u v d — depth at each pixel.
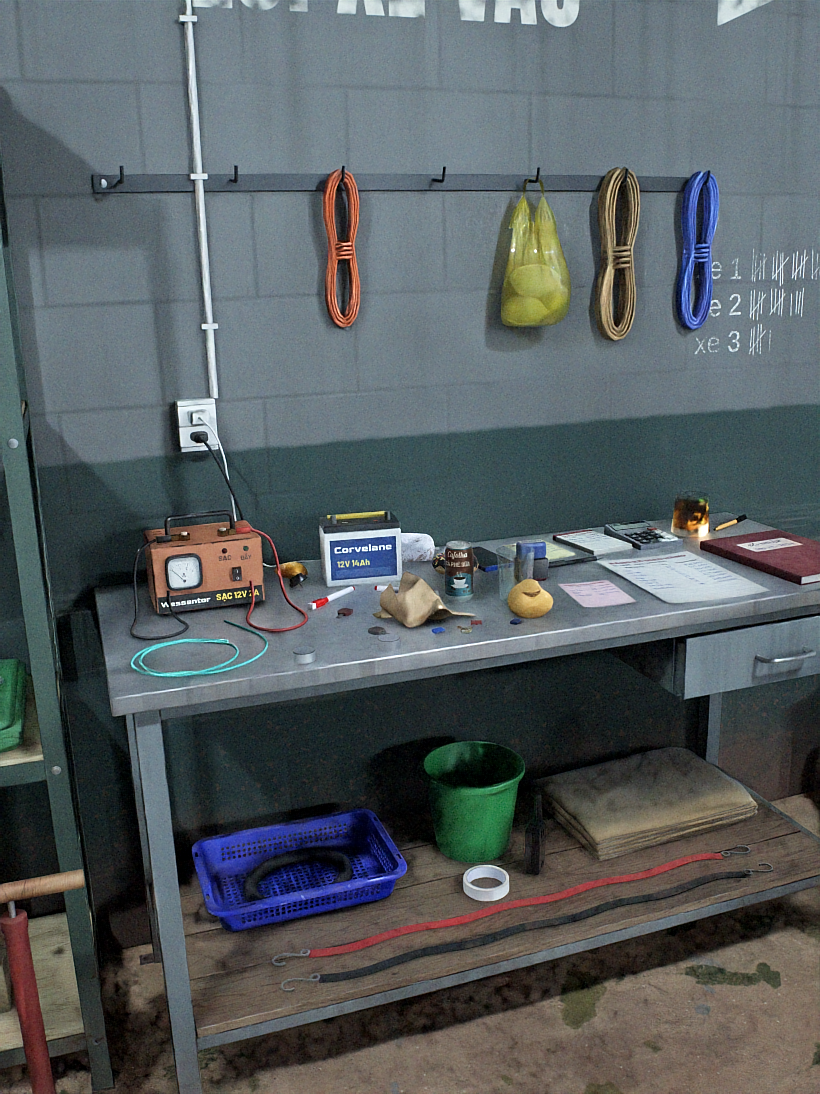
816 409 2.491
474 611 1.780
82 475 1.950
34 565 1.558
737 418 2.419
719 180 2.256
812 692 2.705
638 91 2.142
